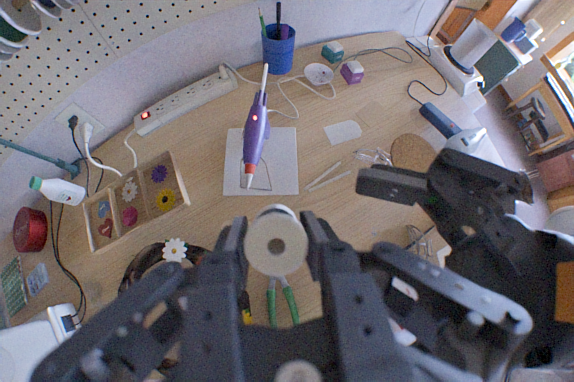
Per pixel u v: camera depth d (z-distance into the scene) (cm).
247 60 46.5
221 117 41.5
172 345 5.2
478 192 8.9
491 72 105.5
